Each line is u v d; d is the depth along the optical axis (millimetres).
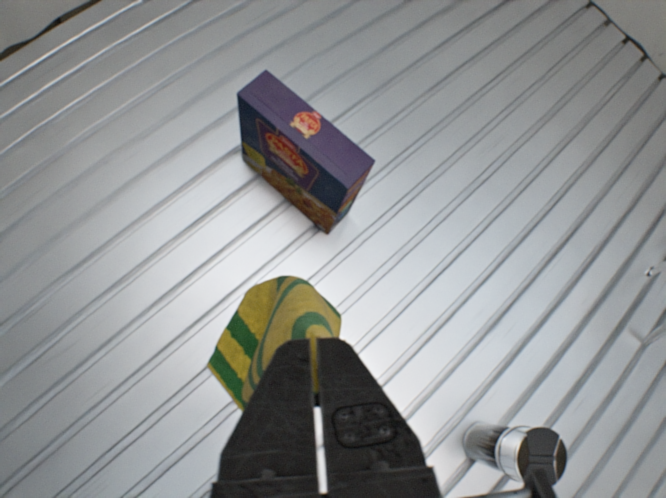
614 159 587
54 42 512
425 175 533
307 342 198
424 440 447
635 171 588
